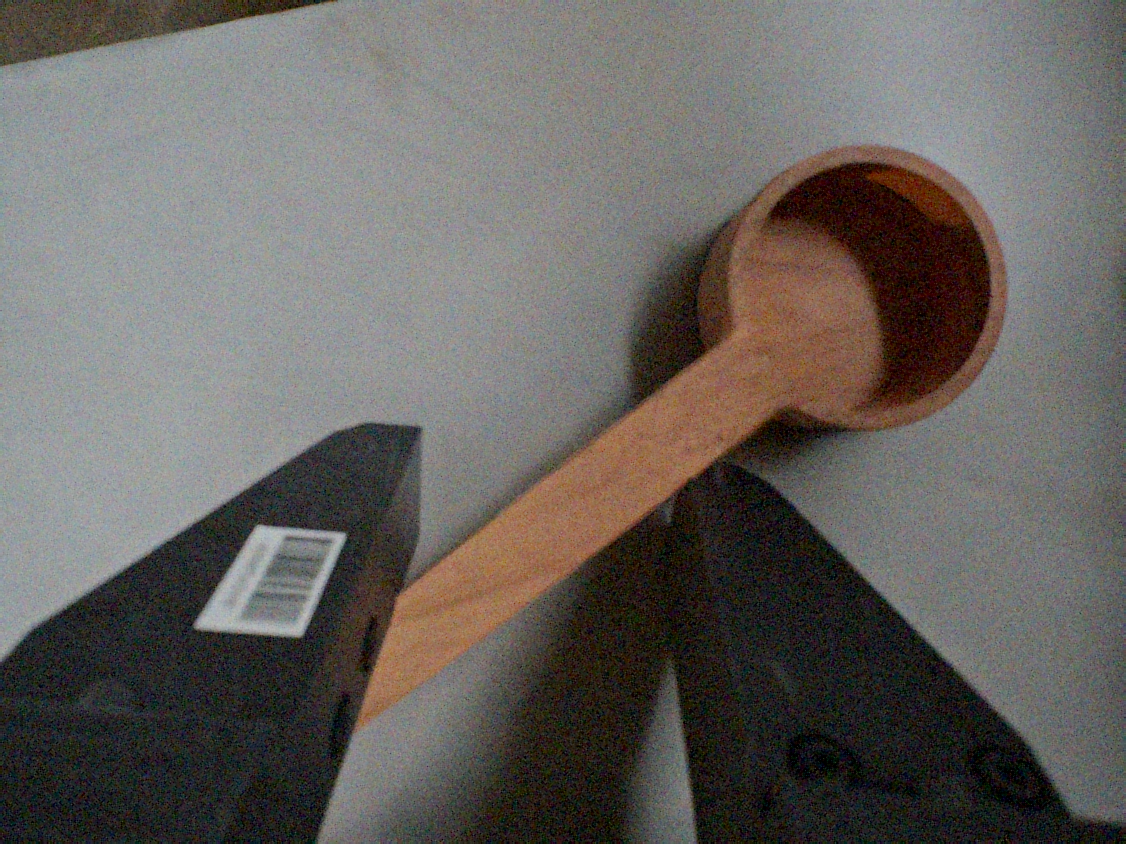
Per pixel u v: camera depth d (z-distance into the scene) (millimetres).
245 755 66
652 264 155
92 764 64
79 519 151
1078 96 157
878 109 156
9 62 1123
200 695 79
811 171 130
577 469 129
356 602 98
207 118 152
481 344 154
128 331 152
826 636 98
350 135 153
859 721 86
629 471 129
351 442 128
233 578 95
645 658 154
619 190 154
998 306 131
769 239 150
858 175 137
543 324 154
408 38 153
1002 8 157
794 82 156
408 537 133
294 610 91
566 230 154
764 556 112
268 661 84
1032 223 157
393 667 128
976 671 156
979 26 157
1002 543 157
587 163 154
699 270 155
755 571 108
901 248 150
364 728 153
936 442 156
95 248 151
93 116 151
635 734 154
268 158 152
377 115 153
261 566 97
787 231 150
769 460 155
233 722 69
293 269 152
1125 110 158
